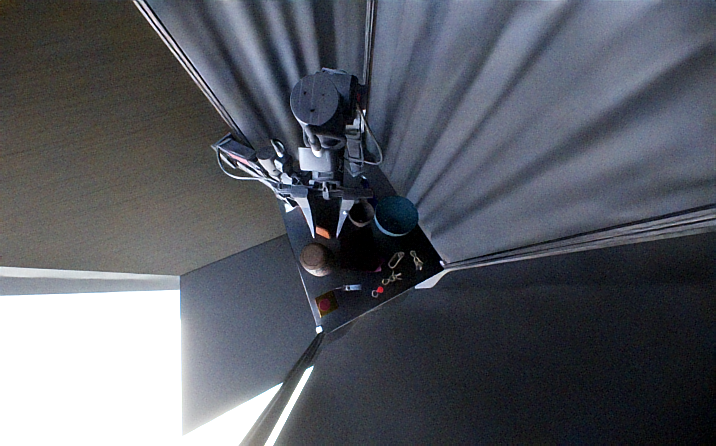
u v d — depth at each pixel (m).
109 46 0.383
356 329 0.502
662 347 0.109
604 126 0.215
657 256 0.186
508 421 0.102
